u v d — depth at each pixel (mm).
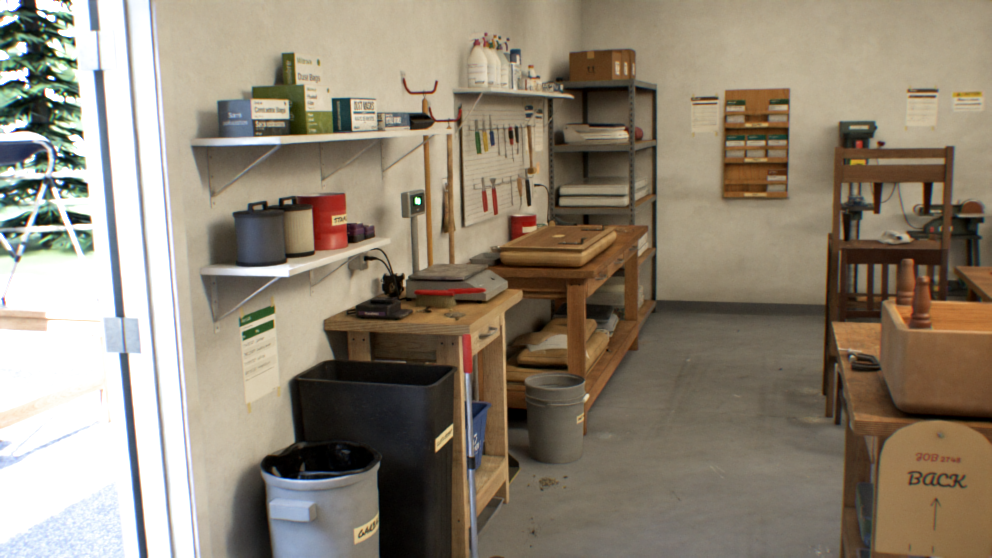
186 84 2593
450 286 3659
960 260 7156
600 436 4823
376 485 2915
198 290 2674
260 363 3007
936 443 2212
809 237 7444
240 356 2894
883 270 4752
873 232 7302
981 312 2517
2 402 5686
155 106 2471
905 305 2517
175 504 2669
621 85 6433
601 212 6619
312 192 3316
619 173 7784
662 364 6198
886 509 2269
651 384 5740
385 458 3130
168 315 2568
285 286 3150
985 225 7065
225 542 2835
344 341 3593
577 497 4049
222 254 2786
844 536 3243
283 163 3117
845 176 4803
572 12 7314
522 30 5926
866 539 2972
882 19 7030
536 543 3617
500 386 3915
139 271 2557
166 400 2617
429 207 4136
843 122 6746
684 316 7672
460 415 3393
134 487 2716
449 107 4661
